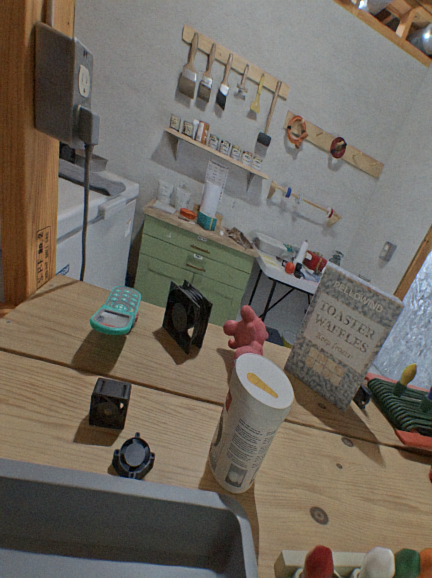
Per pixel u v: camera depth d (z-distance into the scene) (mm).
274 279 1602
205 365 419
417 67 1708
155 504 198
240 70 1608
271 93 1684
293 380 481
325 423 414
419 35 1679
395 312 390
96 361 337
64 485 181
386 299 392
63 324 369
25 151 323
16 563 168
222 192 1887
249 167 1684
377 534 290
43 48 299
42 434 241
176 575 194
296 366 486
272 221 2002
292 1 1523
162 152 1754
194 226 1548
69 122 326
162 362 385
